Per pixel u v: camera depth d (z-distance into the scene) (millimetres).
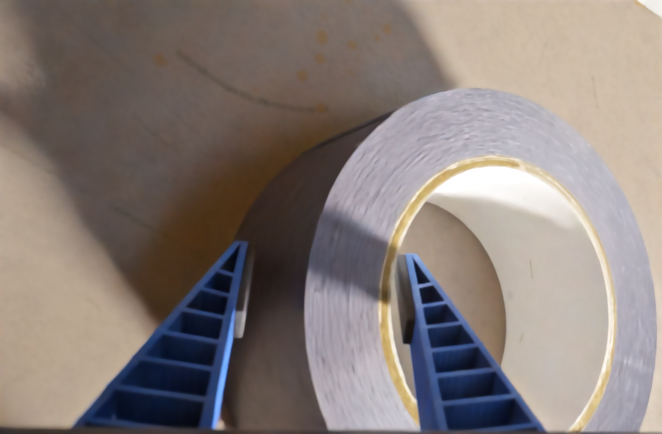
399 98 281
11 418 190
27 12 209
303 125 255
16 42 206
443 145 229
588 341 263
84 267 206
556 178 256
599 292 264
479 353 184
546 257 276
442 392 172
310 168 225
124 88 221
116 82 220
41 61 208
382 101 276
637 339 267
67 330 201
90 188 210
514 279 289
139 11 228
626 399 258
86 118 213
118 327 208
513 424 169
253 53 248
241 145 240
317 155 233
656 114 376
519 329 287
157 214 220
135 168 219
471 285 286
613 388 255
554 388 262
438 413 158
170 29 232
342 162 210
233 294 185
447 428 155
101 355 205
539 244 276
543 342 277
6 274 195
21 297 196
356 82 271
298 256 200
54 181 205
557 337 273
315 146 248
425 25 295
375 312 204
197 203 228
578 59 347
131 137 220
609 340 258
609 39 364
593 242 262
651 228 358
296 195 217
